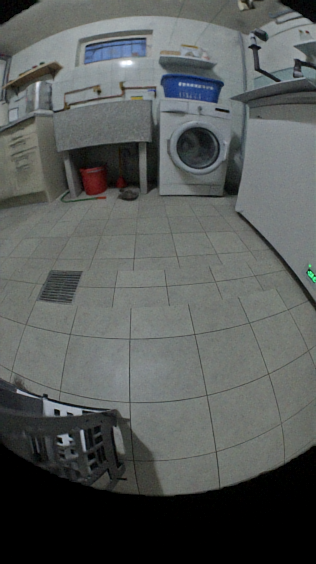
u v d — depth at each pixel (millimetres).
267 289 555
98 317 475
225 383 287
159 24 698
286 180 588
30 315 432
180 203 1280
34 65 701
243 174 969
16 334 350
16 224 1017
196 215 1103
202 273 653
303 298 481
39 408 120
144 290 582
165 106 976
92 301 527
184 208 1198
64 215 1117
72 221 1033
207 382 299
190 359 363
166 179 1320
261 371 292
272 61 680
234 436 133
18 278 570
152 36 886
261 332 405
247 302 515
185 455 104
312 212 456
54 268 652
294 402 156
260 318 451
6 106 833
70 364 322
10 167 1058
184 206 1230
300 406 130
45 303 490
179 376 321
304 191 487
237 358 347
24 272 607
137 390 285
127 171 1796
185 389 287
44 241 829
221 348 383
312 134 359
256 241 843
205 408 232
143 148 1234
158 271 665
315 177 411
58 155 1396
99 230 933
